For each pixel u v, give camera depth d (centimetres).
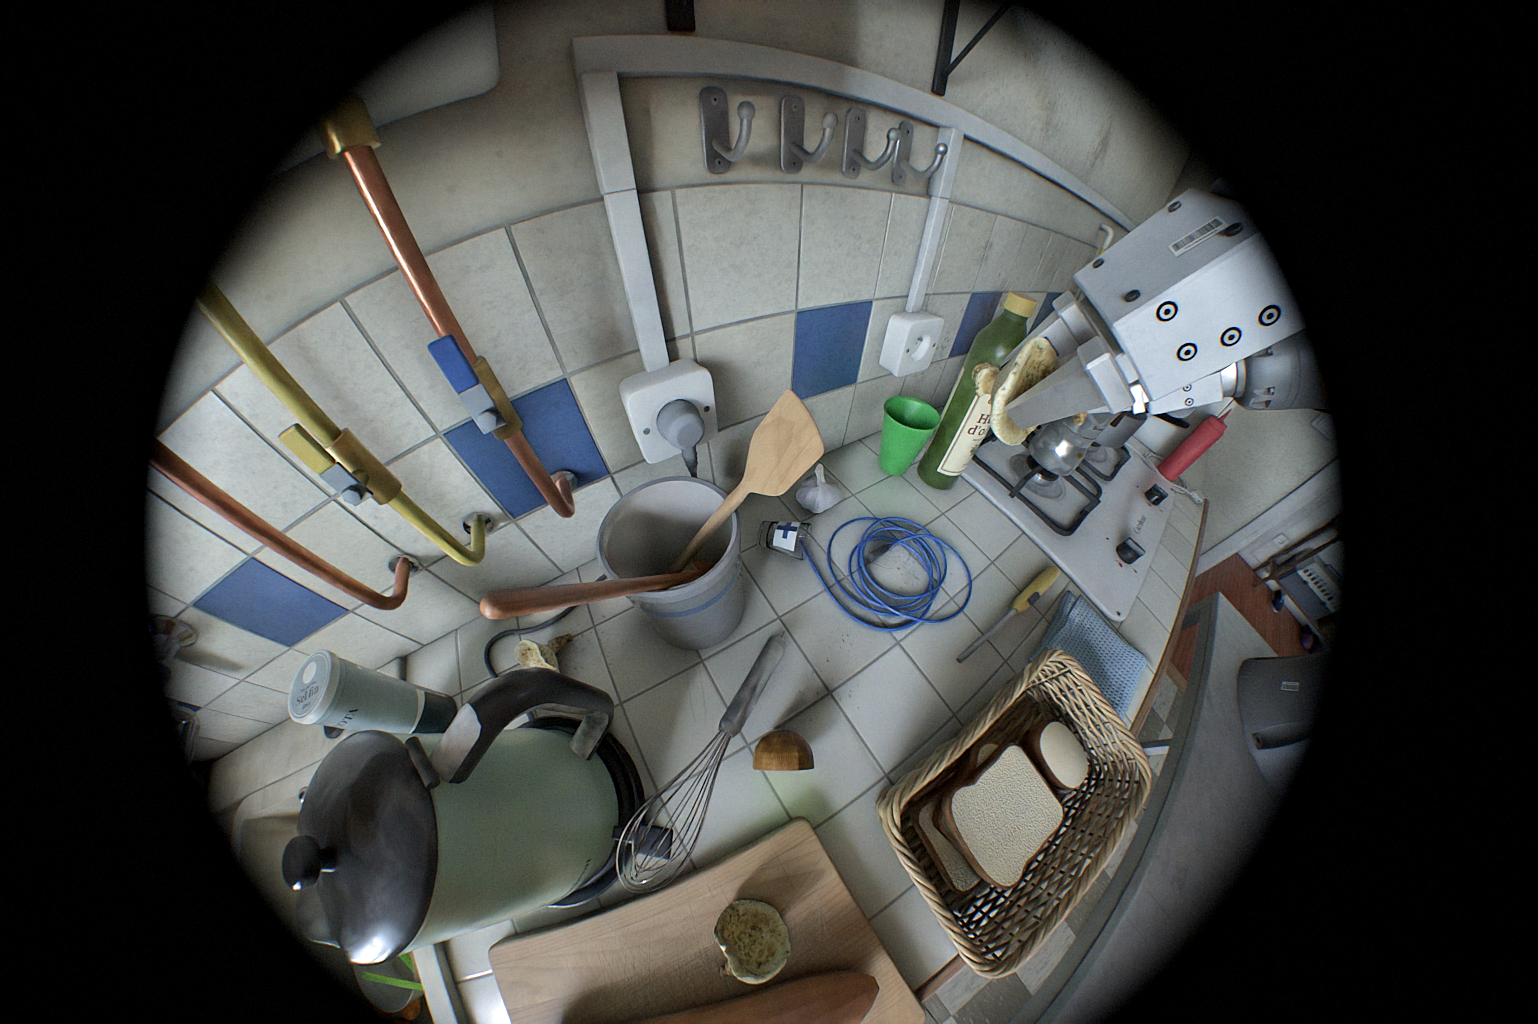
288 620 19.9
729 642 35.1
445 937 7.9
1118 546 37.4
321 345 11.7
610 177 14.3
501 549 32.1
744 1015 12.5
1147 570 35.3
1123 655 28.2
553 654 31.6
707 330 27.3
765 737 26.1
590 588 15.9
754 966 14.4
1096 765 21.7
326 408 14.1
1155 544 37.9
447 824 9.8
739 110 12.3
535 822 14.5
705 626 29.0
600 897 20.6
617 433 30.4
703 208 19.0
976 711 28.9
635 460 34.0
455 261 13.9
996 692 28.8
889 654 33.3
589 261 18.4
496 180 12.2
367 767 9.6
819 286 28.7
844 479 48.5
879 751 27.8
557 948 16.5
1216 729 22.3
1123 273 7.9
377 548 22.9
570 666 33.6
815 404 41.8
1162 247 6.2
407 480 21.2
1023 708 27.8
